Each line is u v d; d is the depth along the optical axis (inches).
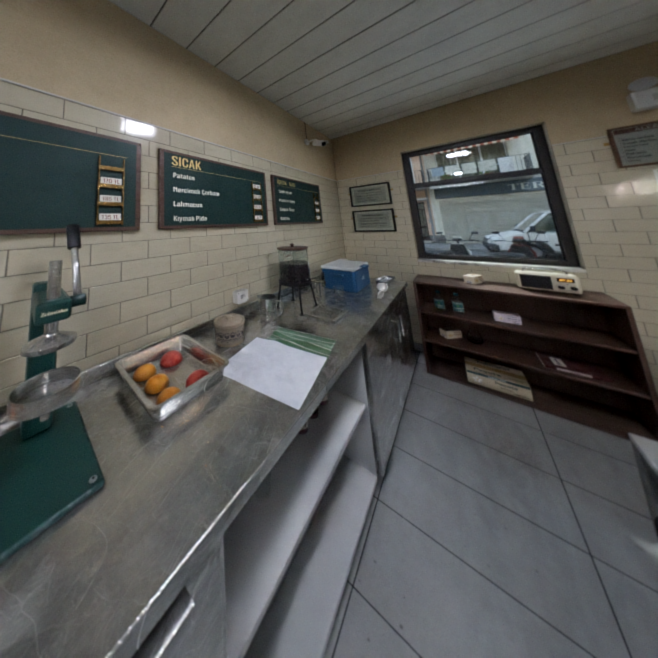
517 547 31.00
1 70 27.43
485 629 24.92
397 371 51.69
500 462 41.79
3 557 13.25
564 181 59.66
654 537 31.46
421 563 29.88
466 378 63.23
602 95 56.59
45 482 17.03
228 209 50.30
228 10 40.83
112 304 32.33
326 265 67.71
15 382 24.64
